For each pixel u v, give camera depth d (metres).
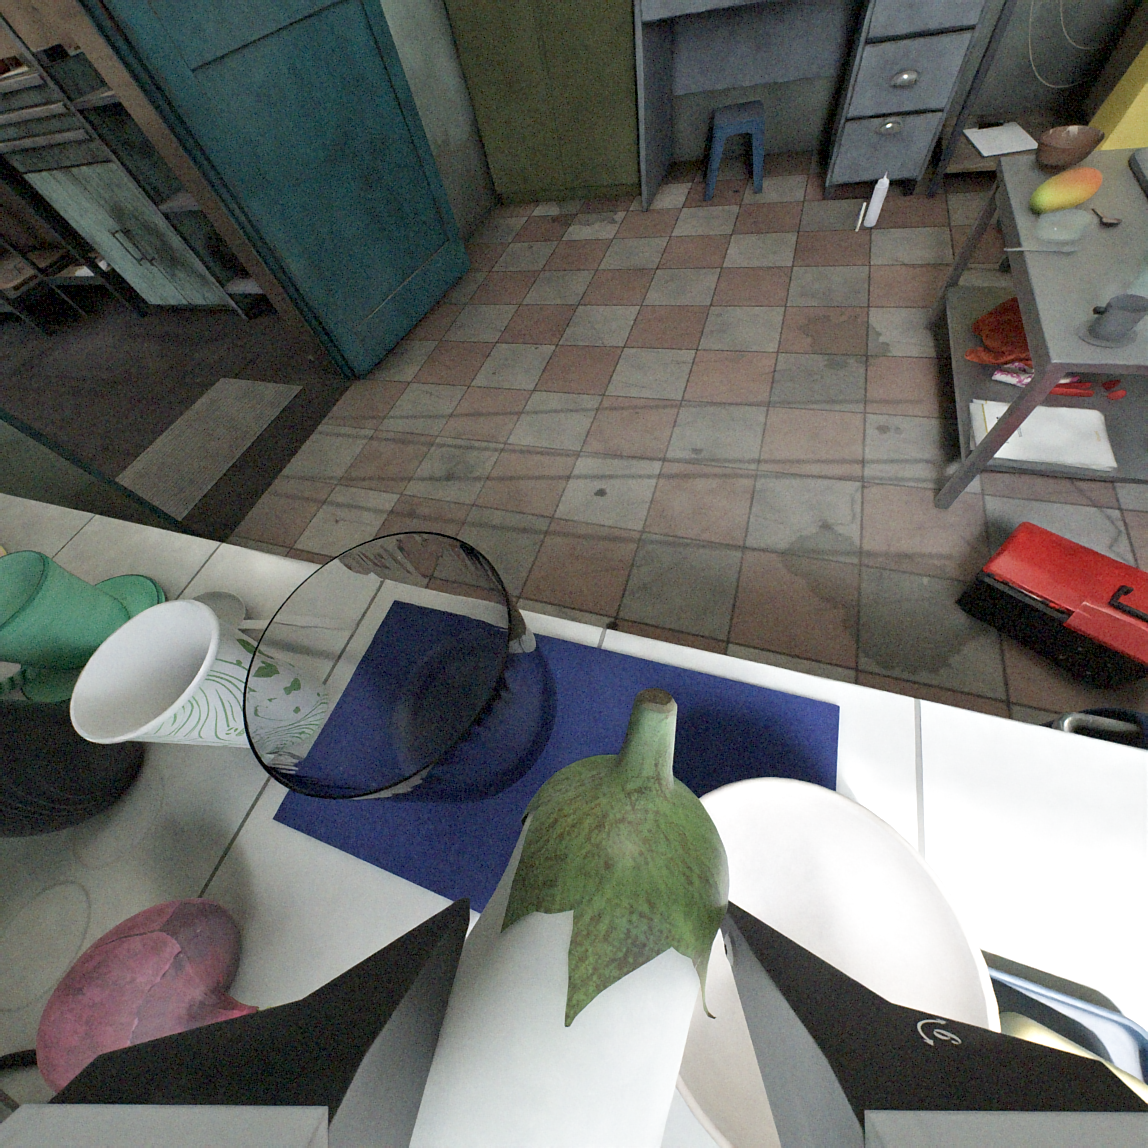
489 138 2.422
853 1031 0.065
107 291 3.067
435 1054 0.095
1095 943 0.203
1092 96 1.881
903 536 1.189
